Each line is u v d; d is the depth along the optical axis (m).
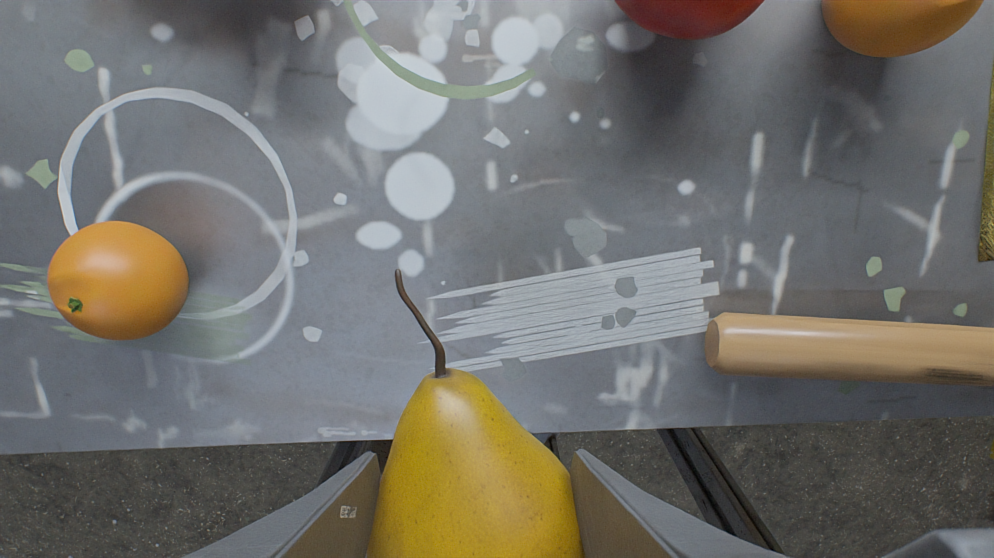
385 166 0.238
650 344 0.263
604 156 0.237
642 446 1.294
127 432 0.275
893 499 1.342
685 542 0.079
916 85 0.230
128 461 1.296
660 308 0.258
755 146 0.237
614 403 0.272
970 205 0.245
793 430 1.284
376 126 0.232
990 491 1.338
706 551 0.075
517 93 0.230
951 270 0.253
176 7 0.219
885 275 0.254
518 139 0.235
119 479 1.311
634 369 0.267
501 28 0.222
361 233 0.246
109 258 0.205
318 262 0.250
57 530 1.352
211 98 0.229
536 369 0.267
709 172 0.240
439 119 0.232
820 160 0.239
